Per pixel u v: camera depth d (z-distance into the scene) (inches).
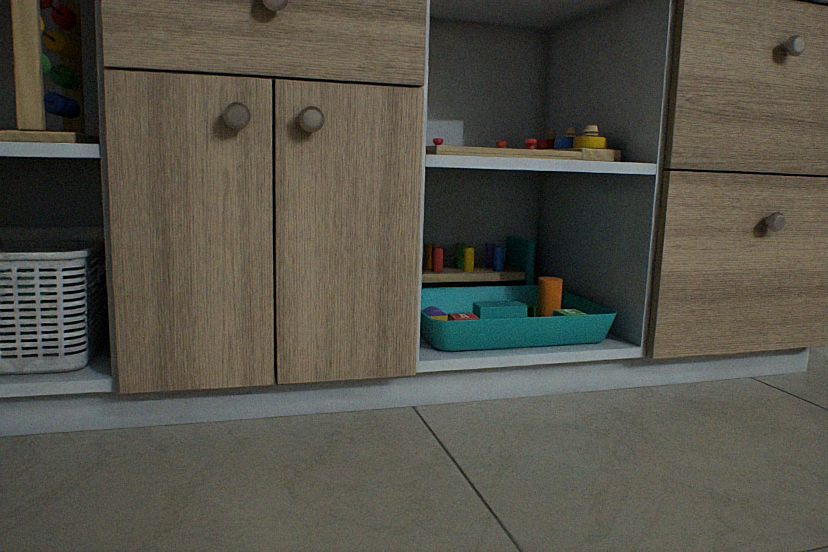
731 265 37.86
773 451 30.80
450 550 22.15
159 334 29.15
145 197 27.99
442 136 46.96
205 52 27.68
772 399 38.13
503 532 23.36
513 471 28.18
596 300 42.39
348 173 30.39
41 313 29.14
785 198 38.20
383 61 29.95
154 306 28.88
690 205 36.28
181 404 31.83
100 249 33.28
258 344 30.55
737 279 38.17
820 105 37.81
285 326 30.77
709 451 30.68
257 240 29.70
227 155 28.68
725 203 36.97
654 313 37.10
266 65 28.50
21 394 28.51
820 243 39.63
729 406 36.80
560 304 41.28
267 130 28.99
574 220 44.93
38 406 29.89
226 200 29.00
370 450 29.84
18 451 28.26
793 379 42.03
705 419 34.74
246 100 28.51
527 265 46.15
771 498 26.22
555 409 35.69
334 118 29.76
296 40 28.68
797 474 28.41
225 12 27.63
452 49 46.06
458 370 35.92
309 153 29.71
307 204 30.08
